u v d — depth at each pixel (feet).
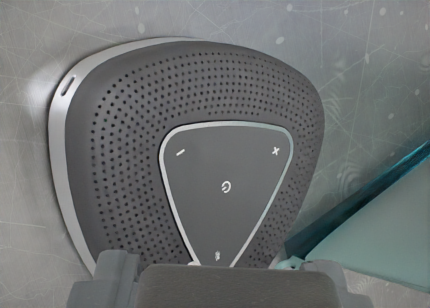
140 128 0.998
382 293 1.513
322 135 1.199
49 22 1.025
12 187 1.036
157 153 1.021
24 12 1.003
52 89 1.044
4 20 0.989
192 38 1.133
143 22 1.106
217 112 1.062
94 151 0.988
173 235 1.056
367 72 1.381
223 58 1.073
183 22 1.144
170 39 1.100
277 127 1.126
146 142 1.008
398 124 1.453
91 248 1.053
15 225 1.048
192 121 1.041
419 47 1.449
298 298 0.437
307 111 1.160
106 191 1.002
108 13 1.072
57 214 1.081
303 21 1.275
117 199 1.011
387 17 1.386
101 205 1.007
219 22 1.180
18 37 1.004
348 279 1.449
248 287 0.447
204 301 0.428
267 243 1.158
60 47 1.040
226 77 1.067
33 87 1.028
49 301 1.098
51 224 1.079
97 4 1.060
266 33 1.236
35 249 1.071
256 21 1.220
